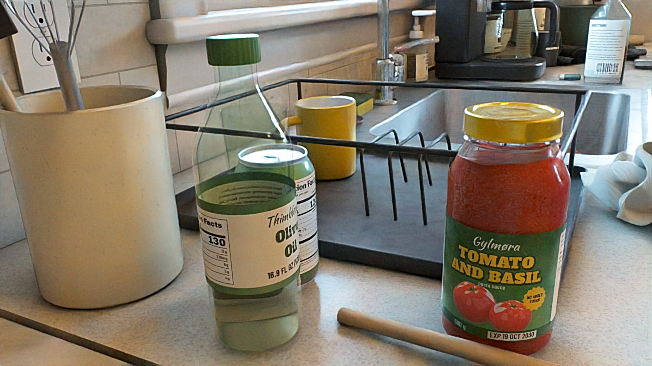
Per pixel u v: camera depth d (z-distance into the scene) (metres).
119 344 0.408
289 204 0.366
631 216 0.543
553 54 1.584
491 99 1.338
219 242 0.359
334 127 0.694
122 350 0.401
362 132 0.961
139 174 0.438
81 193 0.419
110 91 0.511
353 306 0.444
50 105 0.494
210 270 0.375
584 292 0.450
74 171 0.413
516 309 0.356
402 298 0.452
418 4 1.458
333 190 0.688
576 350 0.380
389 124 1.053
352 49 1.234
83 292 0.445
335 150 0.705
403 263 0.485
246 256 0.358
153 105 0.445
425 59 1.350
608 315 0.418
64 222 0.425
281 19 0.899
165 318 0.438
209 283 0.381
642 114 1.002
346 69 1.226
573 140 0.678
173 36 0.694
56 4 0.586
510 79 1.388
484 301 0.360
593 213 0.599
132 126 0.426
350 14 1.117
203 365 0.381
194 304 0.456
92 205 0.424
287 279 0.377
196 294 0.471
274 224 0.358
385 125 1.036
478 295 0.362
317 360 0.381
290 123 0.697
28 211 0.434
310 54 1.074
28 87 0.570
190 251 0.551
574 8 1.767
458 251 0.365
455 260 0.370
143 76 0.712
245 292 0.367
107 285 0.446
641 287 0.454
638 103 1.091
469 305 0.368
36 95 0.482
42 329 0.442
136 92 0.504
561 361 0.370
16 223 0.583
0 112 0.415
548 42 1.405
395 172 0.744
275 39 0.952
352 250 0.506
